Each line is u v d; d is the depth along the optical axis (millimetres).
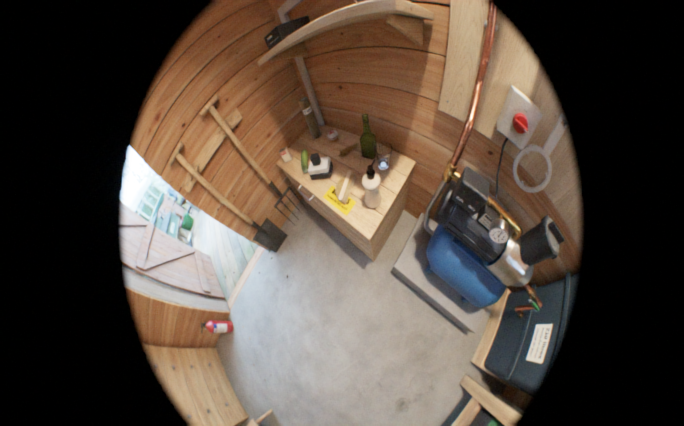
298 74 639
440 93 318
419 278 686
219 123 423
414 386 567
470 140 347
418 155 589
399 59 317
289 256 1080
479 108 240
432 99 355
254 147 697
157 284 317
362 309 832
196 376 388
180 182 363
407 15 127
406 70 335
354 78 489
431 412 448
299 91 733
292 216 1224
